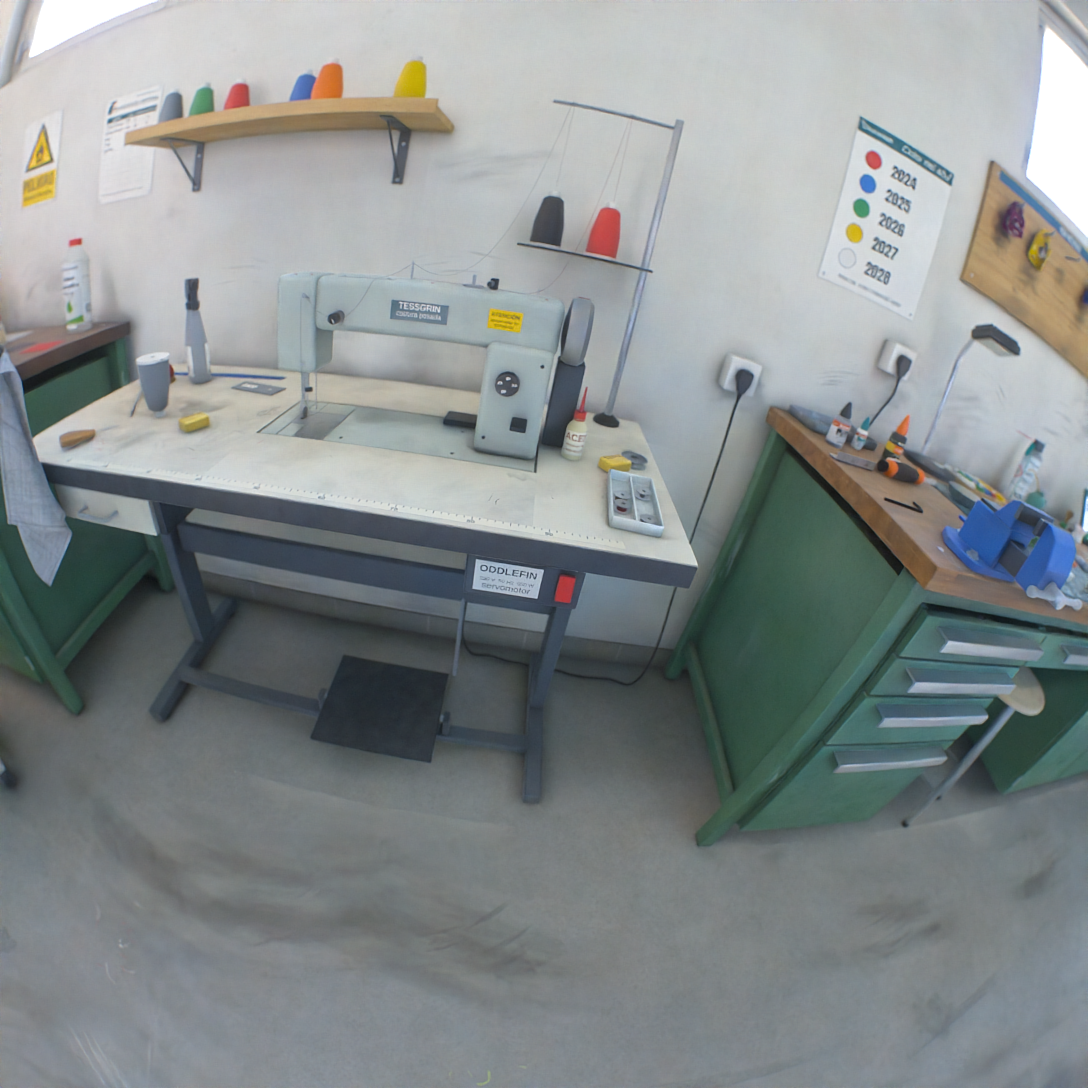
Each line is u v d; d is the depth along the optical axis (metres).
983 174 0.665
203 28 0.498
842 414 0.854
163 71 0.542
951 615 0.602
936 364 0.975
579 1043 0.640
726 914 0.906
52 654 0.809
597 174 0.800
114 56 0.466
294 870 0.822
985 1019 0.565
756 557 1.154
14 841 0.565
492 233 0.874
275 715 1.126
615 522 0.663
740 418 1.099
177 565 1.029
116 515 0.582
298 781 0.998
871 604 0.718
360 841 0.922
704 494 1.218
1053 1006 0.511
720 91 0.674
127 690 1.025
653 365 1.035
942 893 0.924
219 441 0.672
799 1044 0.625
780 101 0.670
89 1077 0.270
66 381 0.774
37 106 0.463
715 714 1.215
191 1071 0.395
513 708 1.328
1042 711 1.005
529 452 0.784
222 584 1.398
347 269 0.903
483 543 0.611
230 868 0.774
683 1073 0.590
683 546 0.665
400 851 0.927
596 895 0.923
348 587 1.402
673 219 0.848
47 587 0.817
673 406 1.088
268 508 0.582
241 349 0.989
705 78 0.660
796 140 0.718
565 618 1.098
